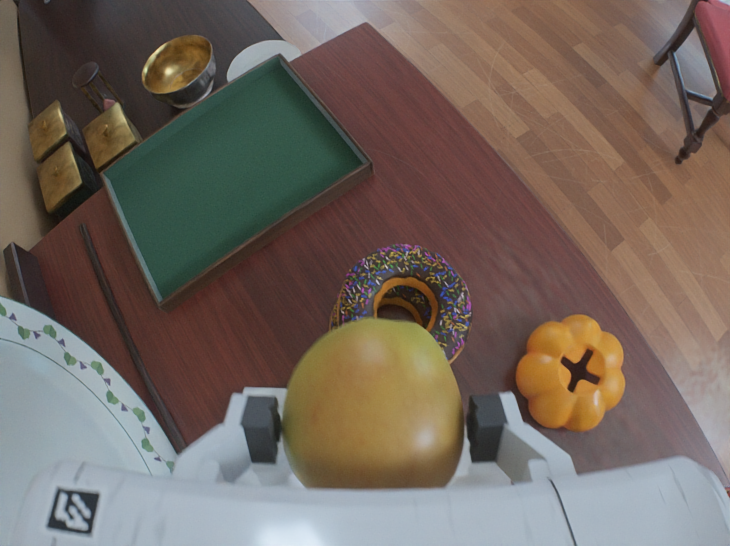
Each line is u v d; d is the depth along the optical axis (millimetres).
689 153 1354
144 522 105
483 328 440
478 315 443
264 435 153
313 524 109
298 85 526
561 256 454
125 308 469
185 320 461
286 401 172
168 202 495
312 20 1720
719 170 1432
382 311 451
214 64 671
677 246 1365
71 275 486
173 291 465
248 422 152
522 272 452
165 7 795
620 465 391
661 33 1632
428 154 494
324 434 151
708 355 1256
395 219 476
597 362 377
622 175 1447
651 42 1616
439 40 1647
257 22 753
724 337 1265
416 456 146
